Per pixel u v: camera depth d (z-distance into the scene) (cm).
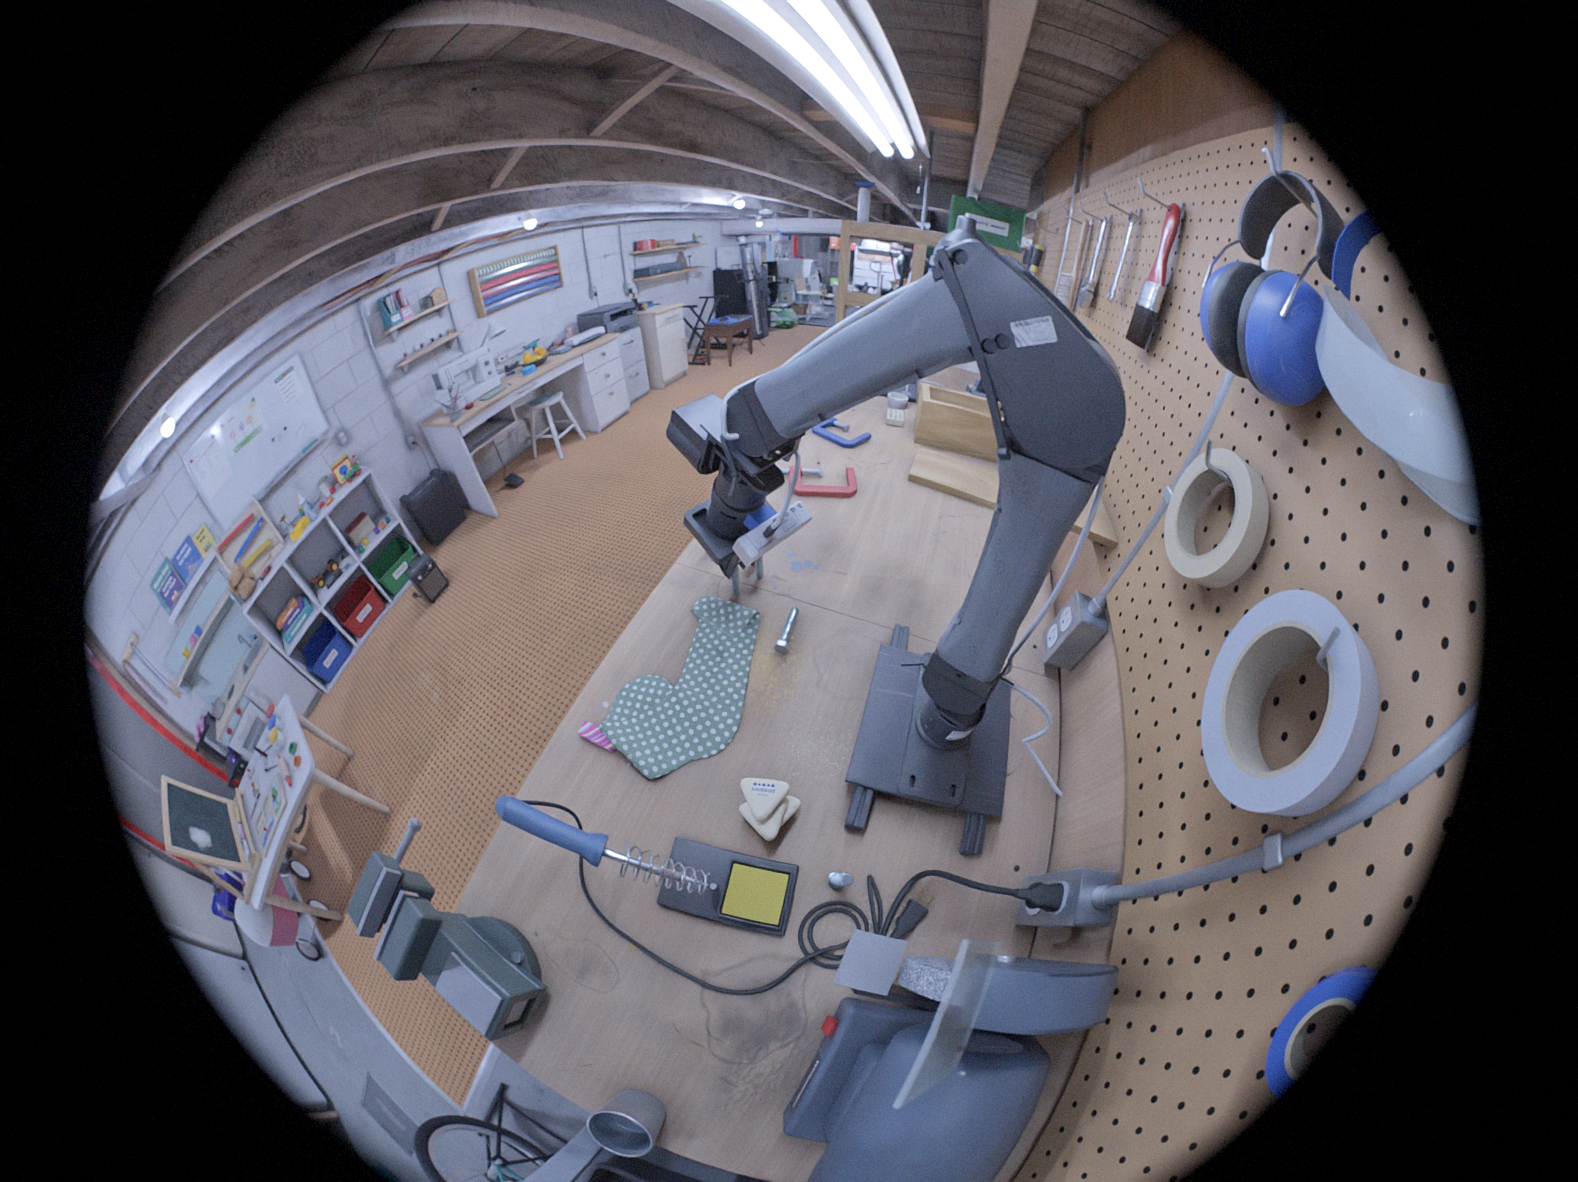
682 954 29.1
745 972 28.2
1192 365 21.8
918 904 31.5
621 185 125.1
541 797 38.7
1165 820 18.0
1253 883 7.2
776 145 100.3
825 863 36.1
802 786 41.8
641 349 302.2
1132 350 34.6
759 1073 20.1
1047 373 13.6
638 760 41.4
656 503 220.6
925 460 83.1
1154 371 29.7
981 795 37.6
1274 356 7.6
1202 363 20.1
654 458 254.3
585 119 37.2
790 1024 24.3
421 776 110.8
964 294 13.7
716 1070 20.1
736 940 30.5
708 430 34.9
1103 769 32.2
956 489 76.4
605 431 287.1
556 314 245.2
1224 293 9.8
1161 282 22.2
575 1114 37.7
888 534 69.0
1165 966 9.8
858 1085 14.9
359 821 89.2
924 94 45.0
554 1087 14.8
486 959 20.4
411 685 137.2
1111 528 39.8
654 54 15.8
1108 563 39.9
